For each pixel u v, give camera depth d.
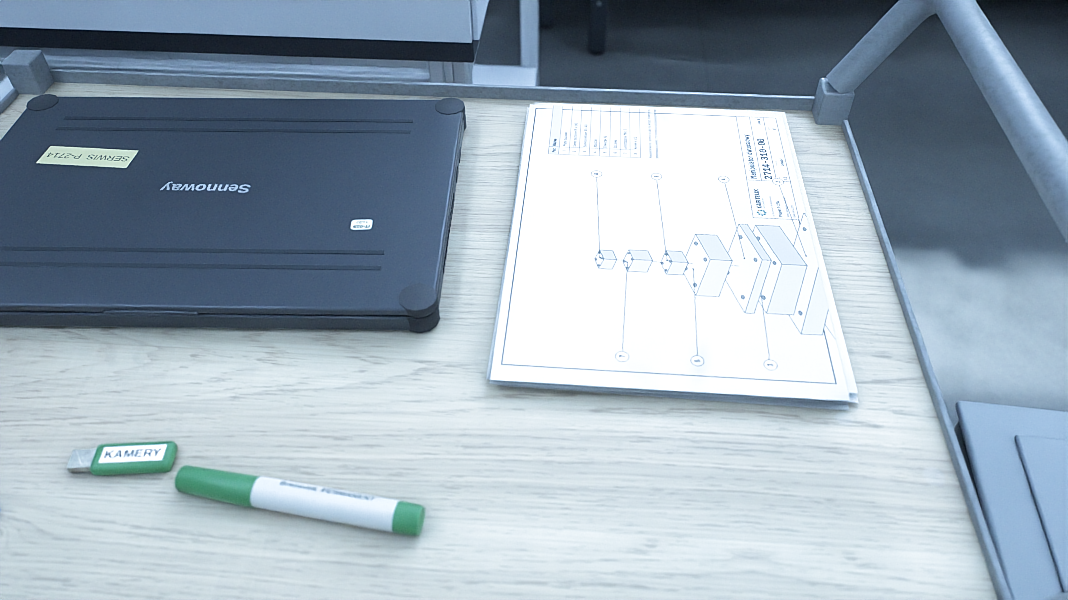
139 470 0.453
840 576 0.415
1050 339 1.647
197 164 0.620
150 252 0.551
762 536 0.430
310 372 0.507
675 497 0.447
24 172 0.613
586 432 0.476
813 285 0.547
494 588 0.411
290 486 0.434
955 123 2.180
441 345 0.523
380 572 0.417
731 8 2.634
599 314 0.528
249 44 0.806
